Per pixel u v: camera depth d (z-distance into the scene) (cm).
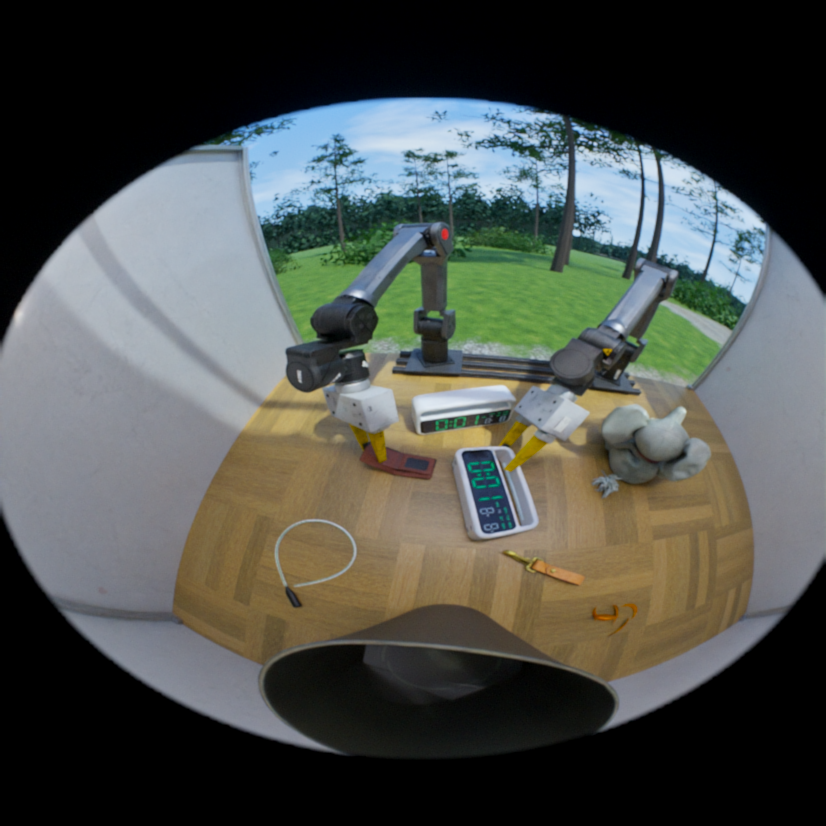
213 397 45.0
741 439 38.9
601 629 21.8
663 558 29.2
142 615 12.2
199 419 41.8
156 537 27.4
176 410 35.5
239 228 29.2
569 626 23.9
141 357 25.0
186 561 31.3
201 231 20.9
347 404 36.9
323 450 50.9
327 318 28.5
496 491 38.1
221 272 33.8
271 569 33.1
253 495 43.5
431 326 54.6
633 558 30.9
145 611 14.2
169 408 33.8
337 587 31.8
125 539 20.0
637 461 37.7
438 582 32.5
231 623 23.3
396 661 16.3
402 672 14.7
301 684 6.3
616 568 30.3
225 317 41.6
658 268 24.4
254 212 27.7
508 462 43.9
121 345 20.0
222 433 49.1
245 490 44.2
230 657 15.3
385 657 16.6
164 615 17.5
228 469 47.7
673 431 28.6
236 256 34.7
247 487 44.7
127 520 22.0
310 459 49.4
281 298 55.4
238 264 36.9
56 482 9.1
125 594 12.7
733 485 35.7
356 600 30.2
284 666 6.5
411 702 9.3
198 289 30.8
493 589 31.1
